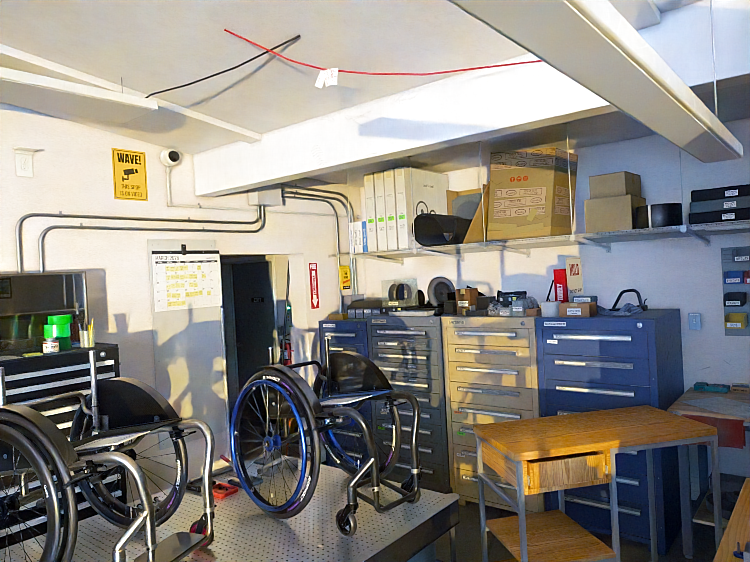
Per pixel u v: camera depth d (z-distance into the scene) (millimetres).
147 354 3942
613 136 4050
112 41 2560
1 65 2828
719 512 2704
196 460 4207
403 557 2099
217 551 2042
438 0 2183
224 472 2870
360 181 5443
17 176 3355
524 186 3947
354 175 5151
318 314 5248
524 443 2625
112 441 1831
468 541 3757
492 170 4095
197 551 2051
